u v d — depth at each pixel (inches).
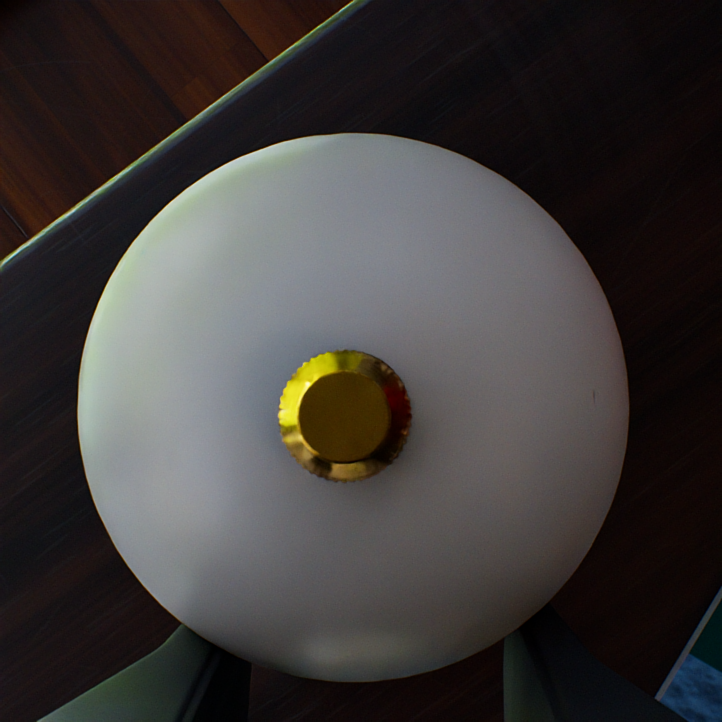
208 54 43.79
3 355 14.65
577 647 7.06
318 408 5.92
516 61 14.56
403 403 6.00
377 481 6.41
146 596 14.63
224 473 6.47
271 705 14.61
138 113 43.83
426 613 6.60
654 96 14.54
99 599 14.64
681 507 14.54
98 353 6.81
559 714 6.39
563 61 14.55
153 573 6.80
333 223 6.53
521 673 7.27
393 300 6.44
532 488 6.54
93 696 6.41
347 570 6.48
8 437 14.65
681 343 14.54
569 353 6.62
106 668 14.64
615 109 14.54
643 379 14.54
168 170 14.62
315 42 14.59
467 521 6.48
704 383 14.53
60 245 14.64
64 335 14.64
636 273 14.54
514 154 14.56
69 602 14.65
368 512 6.43
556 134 14.55
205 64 43.80
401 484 6.42
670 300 14.54
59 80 43.87
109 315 6.82
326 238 6.51
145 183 14.63
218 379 6.46
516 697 7.41
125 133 43.84
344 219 6.54
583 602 14.56
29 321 14.65
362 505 6.42
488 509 6.49
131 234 14.63
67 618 14.65
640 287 14.54
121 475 6.70
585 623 14.56
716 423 14.53
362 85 14.59
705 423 14.53
